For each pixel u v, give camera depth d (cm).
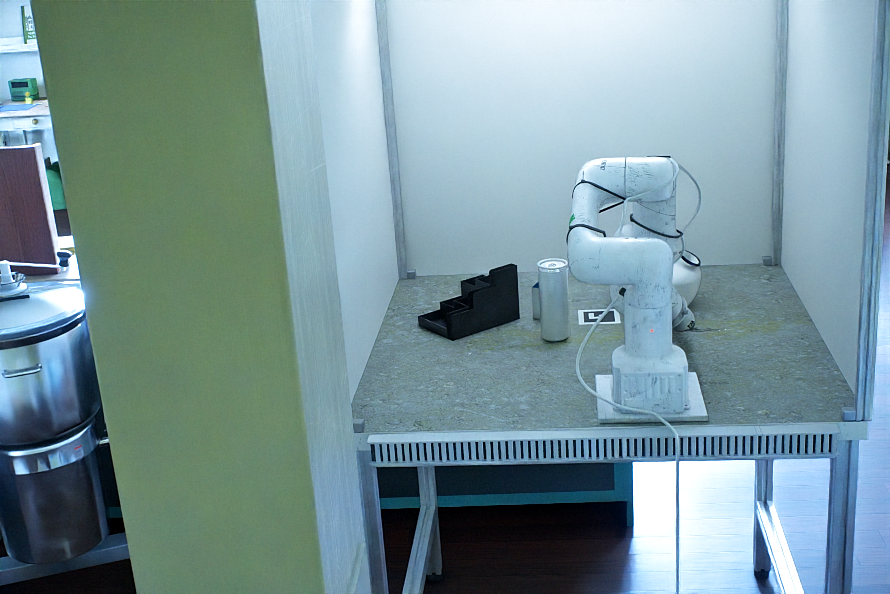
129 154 61.5
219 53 59.4
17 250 309.1
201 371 65.4
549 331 234.9
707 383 212.5
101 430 320.3
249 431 66.5
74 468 282.4
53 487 280.1
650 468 351.8
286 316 64.0
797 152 246.3
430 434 201.4
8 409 268.9
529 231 274.5
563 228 273.6
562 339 235.5
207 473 67.5
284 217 63.1
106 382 66.0
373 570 214.5
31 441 272.6
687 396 201.0
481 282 246.9
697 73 259.1
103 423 319.6
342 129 215.3
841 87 205.3
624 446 196.4
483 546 317.5
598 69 260.6
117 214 62.6
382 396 216.8
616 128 264.7
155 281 63.8
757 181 266.0
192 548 69.3
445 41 261.5
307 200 69.8
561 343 235.0
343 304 210.4
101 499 292.6
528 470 317.3
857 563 298.0
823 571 295.7
